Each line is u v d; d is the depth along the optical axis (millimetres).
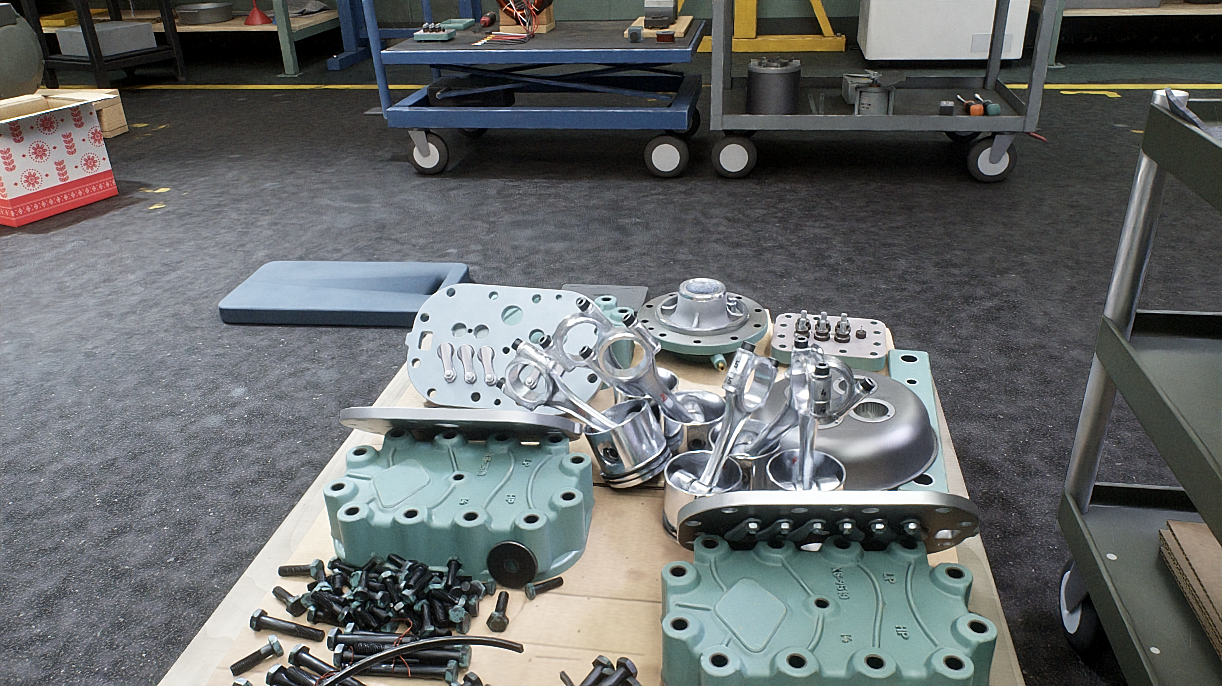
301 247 2097
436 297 1164
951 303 1710
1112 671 920
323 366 1568
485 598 829
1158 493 907
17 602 1065
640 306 1293
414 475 900
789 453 908
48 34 4924
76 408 1467
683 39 2404
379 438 1076
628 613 806
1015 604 1008
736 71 3806
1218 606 755
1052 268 1842
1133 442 1281
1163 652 745
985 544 1099
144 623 1027
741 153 2415
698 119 2804
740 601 728
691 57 2295
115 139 3100
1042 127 2830
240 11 4616
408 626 781
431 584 808
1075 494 899
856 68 3776
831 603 722
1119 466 1232
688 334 1183
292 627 789
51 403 1485
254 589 860
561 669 751
